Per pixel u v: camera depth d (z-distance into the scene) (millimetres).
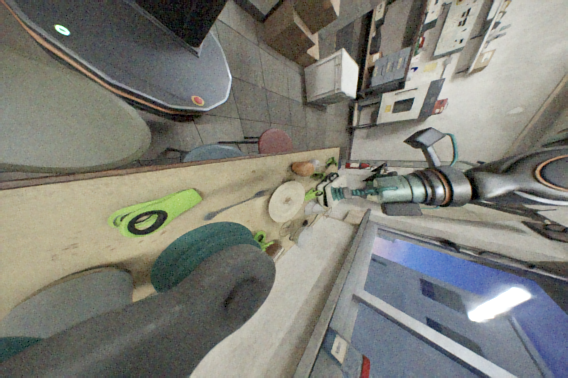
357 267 545
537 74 1695
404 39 2196
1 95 214
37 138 244
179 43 486
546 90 1705
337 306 418
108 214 163
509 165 117
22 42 399
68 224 143
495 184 117
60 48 336
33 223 128
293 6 797
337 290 389
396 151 2935
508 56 1753
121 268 175
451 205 138
